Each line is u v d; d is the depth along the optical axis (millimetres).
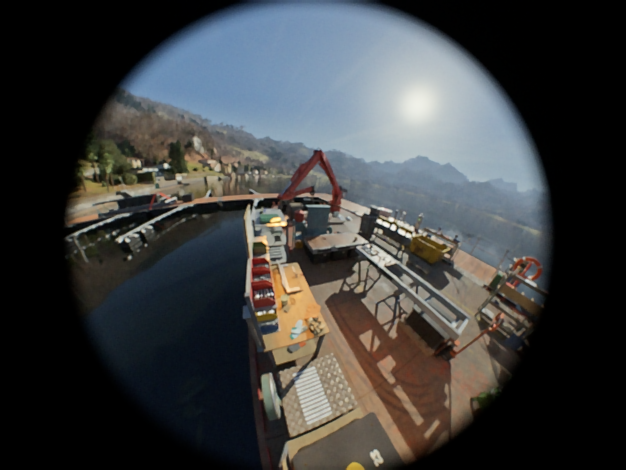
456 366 1267
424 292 2856
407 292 2013
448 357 1347
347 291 2892
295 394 1035
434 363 1397
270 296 917
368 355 1654
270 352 1113
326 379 1190
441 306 2413
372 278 3337
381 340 1863
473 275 3463
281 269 2086
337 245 3607
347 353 1696
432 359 1458
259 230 2553
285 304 1527
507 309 1530
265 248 1551
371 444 491
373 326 2110
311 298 1661
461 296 2632
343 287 3002
